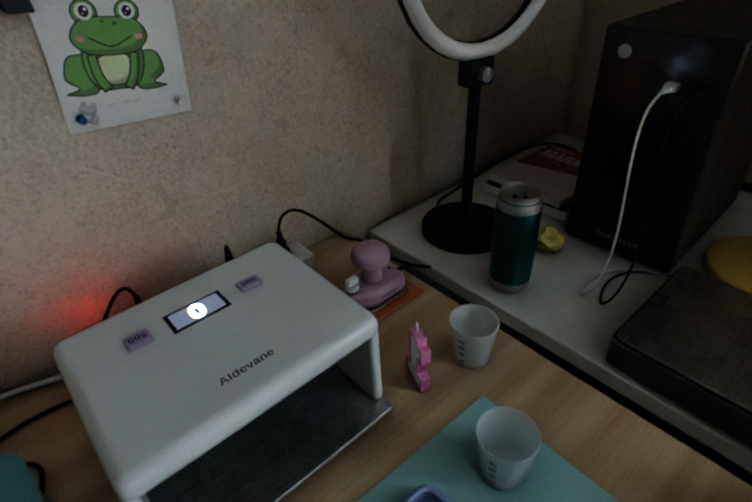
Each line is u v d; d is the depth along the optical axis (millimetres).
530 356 570
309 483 453
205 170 611
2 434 510
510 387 535
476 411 509
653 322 573
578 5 1038
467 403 519
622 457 461
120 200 556
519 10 683
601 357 590
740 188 910
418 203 933
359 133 760
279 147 671
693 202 639
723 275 679
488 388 535
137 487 330
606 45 638
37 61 453
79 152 507
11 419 524
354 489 447
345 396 520
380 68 737
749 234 791
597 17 1043
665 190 657
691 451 462
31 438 503
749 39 531
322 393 525
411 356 537
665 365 523
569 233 814
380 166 821
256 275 505
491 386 537
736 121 628
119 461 337
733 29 573
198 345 427
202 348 423
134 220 576
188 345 427
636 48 612
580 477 445
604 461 459
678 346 541
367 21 688
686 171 627
